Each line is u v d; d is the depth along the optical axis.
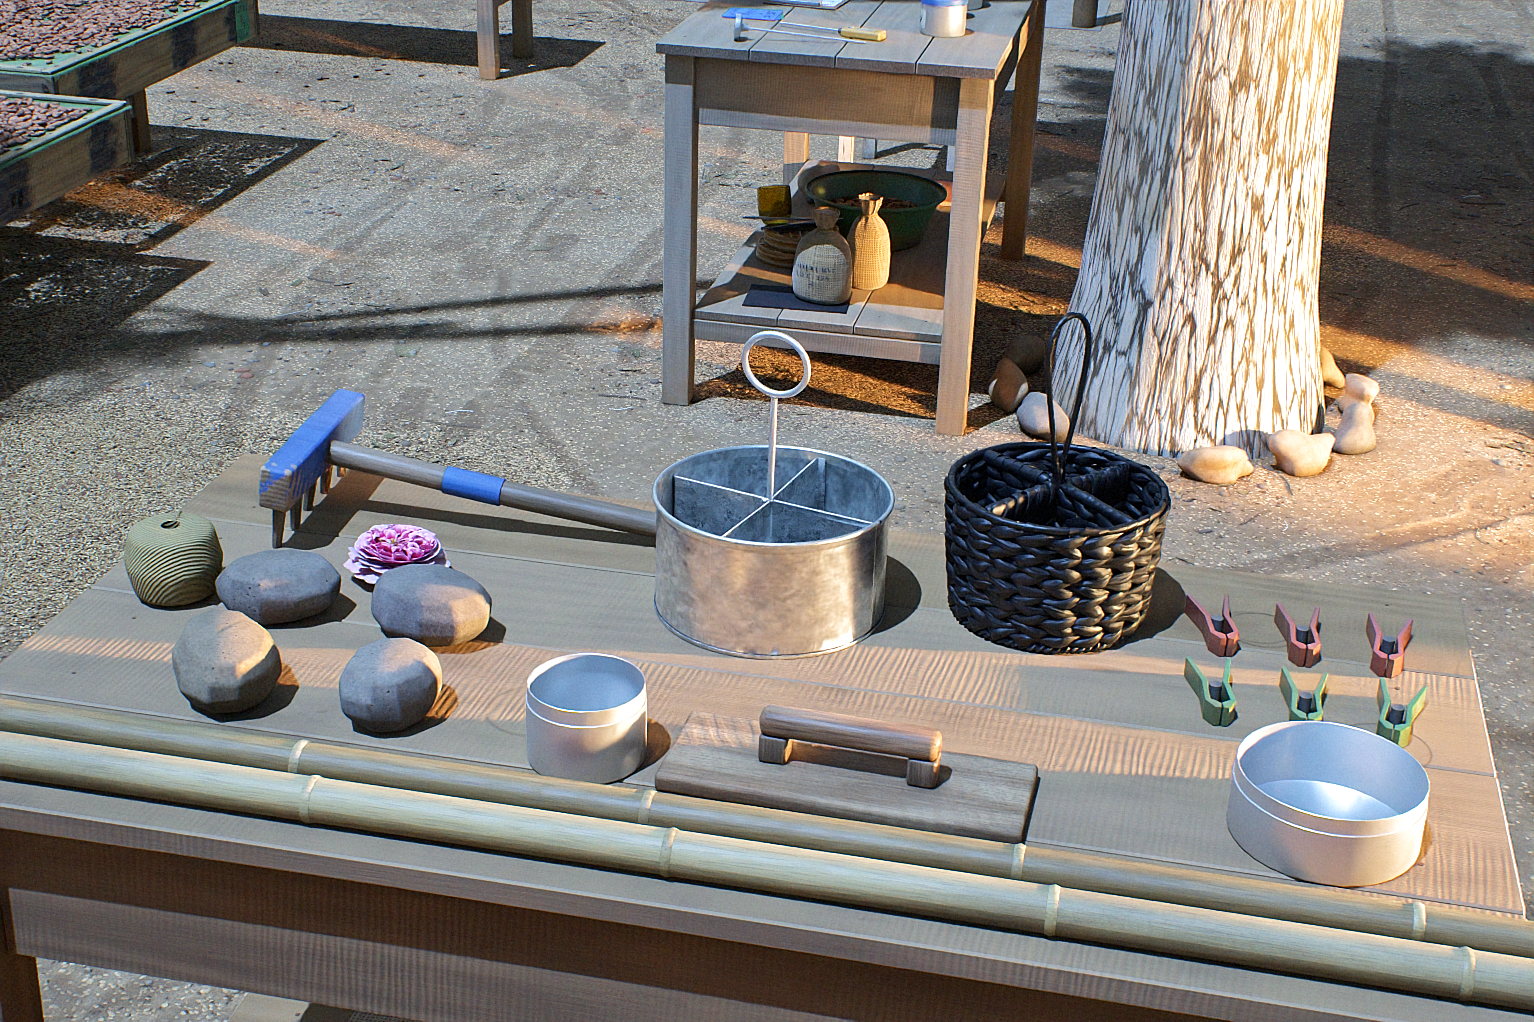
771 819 1.573
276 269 5.274
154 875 1.659
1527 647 3.603
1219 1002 1.455
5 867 1.690
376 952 1.643
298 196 5.873
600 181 6.116
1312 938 1.459
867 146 6.427
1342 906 1.496
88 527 3.856
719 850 1.535
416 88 7.098
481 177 6.114
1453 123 7.084
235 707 1.739
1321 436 4.290
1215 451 4.179
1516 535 4.027
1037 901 1.491
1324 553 3.925
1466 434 4.497
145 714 1.756
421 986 1.647
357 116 6.722
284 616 1.886
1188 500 4.124
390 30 7.937
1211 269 4.220
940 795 1.643
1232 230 4.191
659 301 5.138
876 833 1.559
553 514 2.071
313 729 1.737
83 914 1.693
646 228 5.701
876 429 4.421
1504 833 1.650
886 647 1.900
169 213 5.678
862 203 4.535
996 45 4.232
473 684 1.814
